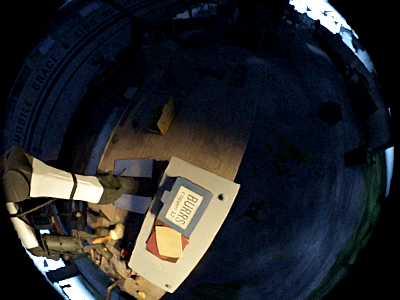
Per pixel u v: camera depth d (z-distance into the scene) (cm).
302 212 81.2
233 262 82.7
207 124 39.3
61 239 9.7
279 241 78.7
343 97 90.2
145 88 51.5
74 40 63.2
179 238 18.4
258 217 93.3
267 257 75.5
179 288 77.9
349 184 61.3
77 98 149.3
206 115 40.3
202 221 19.5
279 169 100.9
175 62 29.8
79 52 94.4
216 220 19.1
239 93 40.4
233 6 118.8
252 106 38.0
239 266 79.4
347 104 84.6
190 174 22.3
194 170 22.4
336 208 62.7
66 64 83.2
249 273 72.8
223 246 91.4
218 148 36.5
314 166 90.4
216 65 46.9
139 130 44.5
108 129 163.3
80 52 96.6
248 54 152.5
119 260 30.5
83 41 84.4
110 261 30.1
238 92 40.6
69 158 183.8
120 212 36.9
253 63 144.1
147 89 50.8
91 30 80.4
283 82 125.5
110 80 89.0
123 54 266.3
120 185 29.2
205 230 18.8
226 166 34.6
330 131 91.8
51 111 96.5
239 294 60.9
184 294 72.8
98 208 39.4
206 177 21.6
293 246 70.6
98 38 111.0
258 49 141.2
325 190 77.7
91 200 19.5
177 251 17.6
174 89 44.7
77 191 15.5
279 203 92.0
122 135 46.1
